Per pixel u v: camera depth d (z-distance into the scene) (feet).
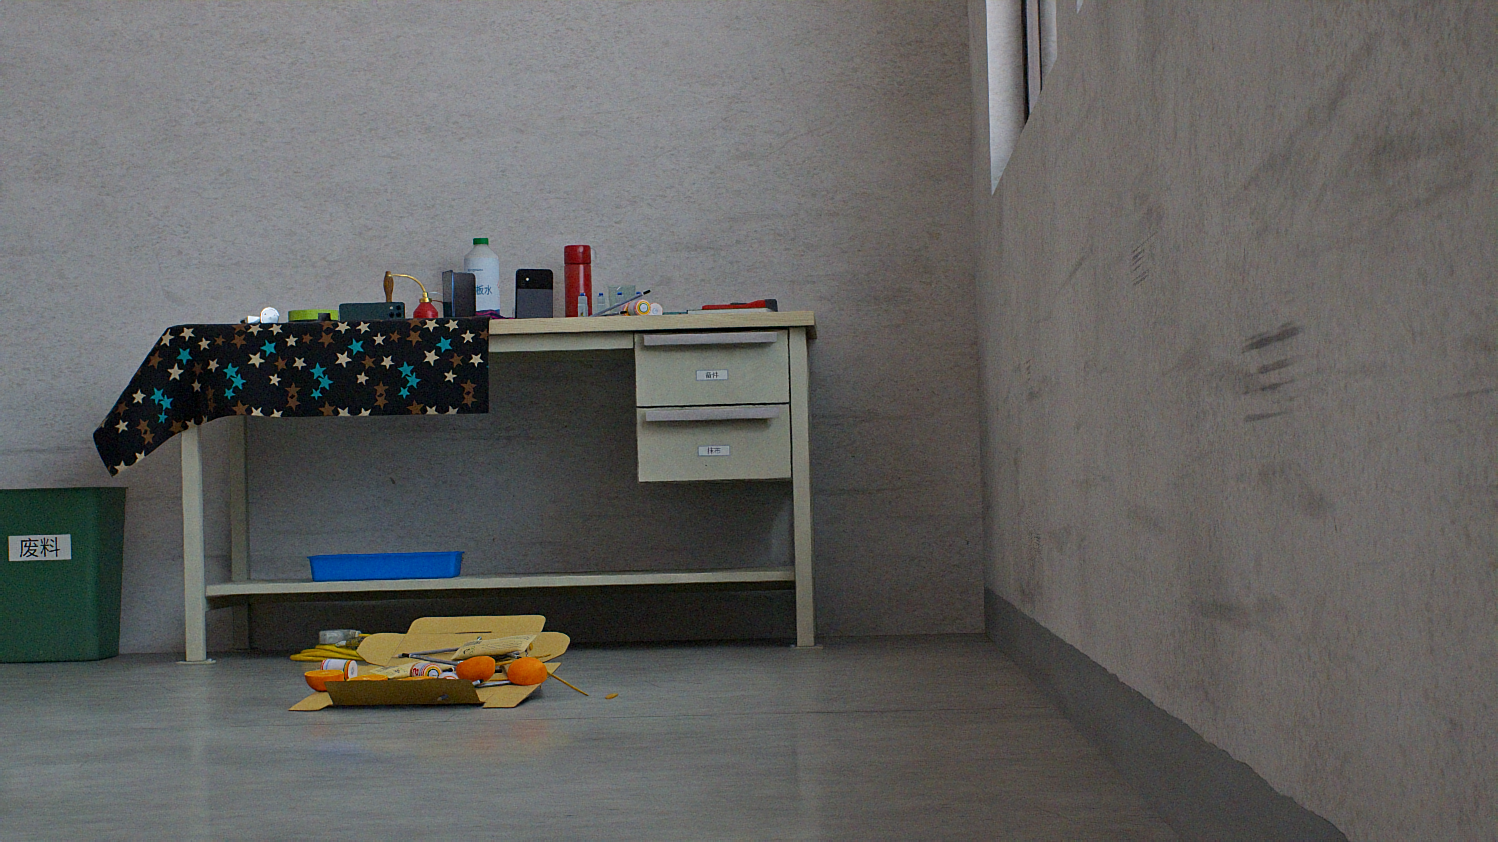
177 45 26.115
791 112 25.936
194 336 23.800
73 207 26.114
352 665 18.817
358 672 19.085
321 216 26.045
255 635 25.987
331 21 26.078
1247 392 8.362
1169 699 10.676
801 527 23.761
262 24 26.096
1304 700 7.449
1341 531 6.815
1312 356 7.173
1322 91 6.918
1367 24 6.305
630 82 25.985
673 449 23.805
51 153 26.130
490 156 26.010
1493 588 5.209
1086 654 14.477
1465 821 5.504
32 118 26.142
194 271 26.070
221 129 26.088
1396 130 6.007
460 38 26.039
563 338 23.867
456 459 25.964
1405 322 5.965
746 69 25.956
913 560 25.823
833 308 25.890
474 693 17.925
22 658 24.796
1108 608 13.147
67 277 26.103
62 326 26.096
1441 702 5.700
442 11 26.049
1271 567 7.975
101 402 26.071
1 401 26.099
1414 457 5.908
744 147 25.943
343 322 23.811
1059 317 15.708
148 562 26.029
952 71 25.900
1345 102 6.606
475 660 18.341
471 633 19.606
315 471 26.001
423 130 26.033
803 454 23.772
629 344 23.850
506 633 19.558
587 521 25.918
